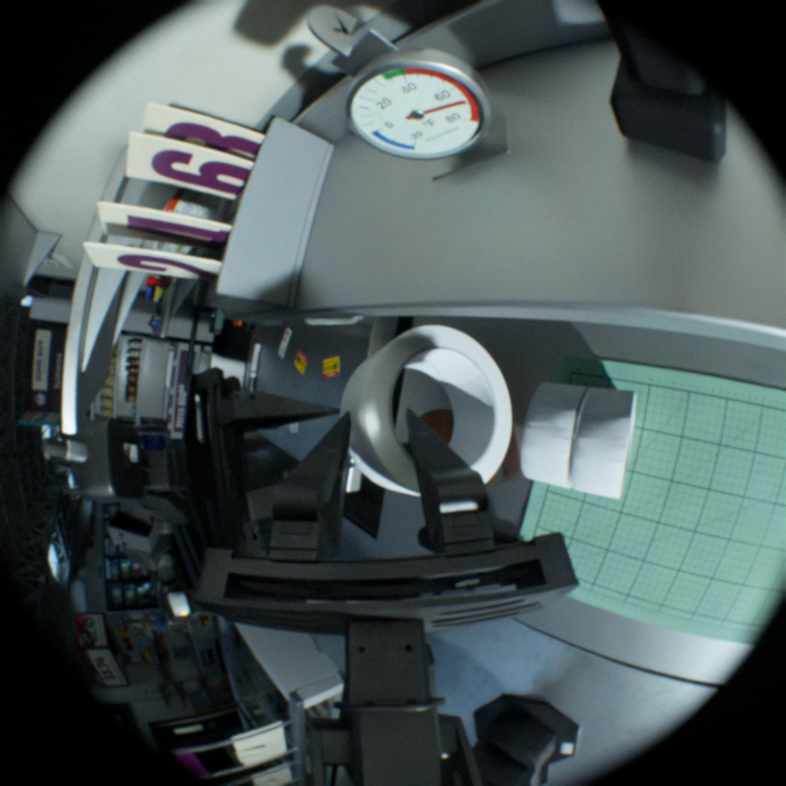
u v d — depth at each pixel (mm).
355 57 77
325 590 119
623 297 84
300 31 115
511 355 422
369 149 185
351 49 73
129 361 2864
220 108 191
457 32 96
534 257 106
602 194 86
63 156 174
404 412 549
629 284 82
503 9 72
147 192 272
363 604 84
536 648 344
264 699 1137
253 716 1314
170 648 3183
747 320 54
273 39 119
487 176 121
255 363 853
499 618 117
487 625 406
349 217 190
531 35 85
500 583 122
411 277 148
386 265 161
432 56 71
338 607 83
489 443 204
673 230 70
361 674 79
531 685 331
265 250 203
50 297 1558
